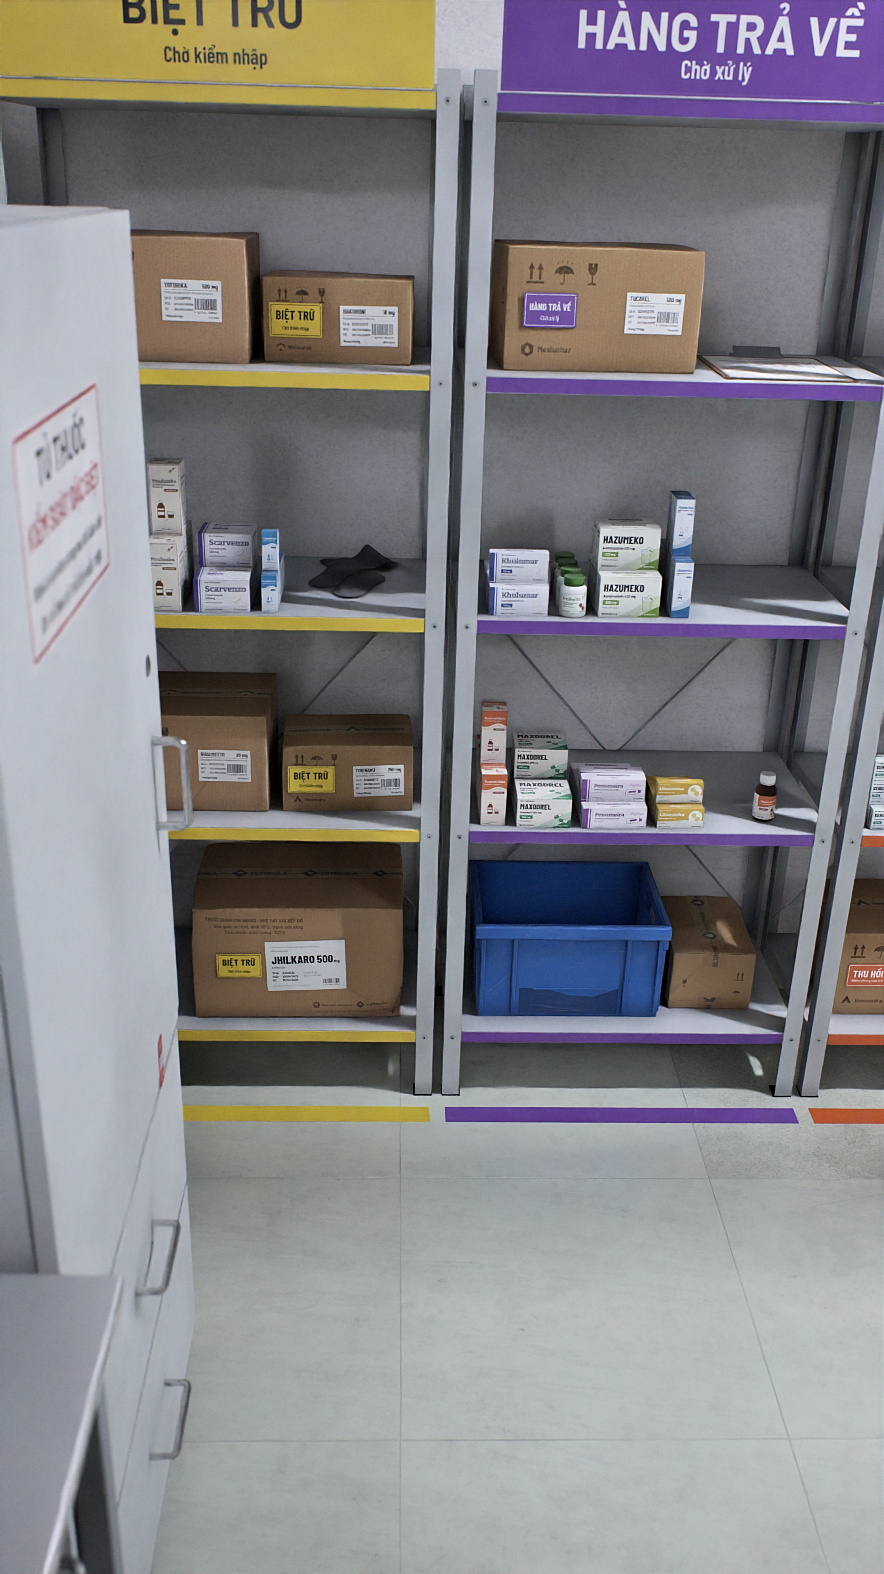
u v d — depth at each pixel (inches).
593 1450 82.10
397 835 103.20
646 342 91.77
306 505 109.68
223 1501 78.31
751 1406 85.34
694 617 98.11
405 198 100.52
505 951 110.34
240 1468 80.32
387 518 110.29
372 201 100.54
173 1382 74.41
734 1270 95.95
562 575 98.71
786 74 82.56
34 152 98.60
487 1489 79.48
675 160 99.95
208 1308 91.50
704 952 112.41
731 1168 105.84
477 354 88.90
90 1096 55.17
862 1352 89.52
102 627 56.32
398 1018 112.19
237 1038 110.37
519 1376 87.00
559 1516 78.00
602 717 117.95
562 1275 95.08
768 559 112.54
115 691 59.11
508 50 81.64
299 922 108.11
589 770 105.40
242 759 103.31
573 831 103.58
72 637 51.09
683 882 124.88
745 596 103.41
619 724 118.26
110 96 82.18
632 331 91.36
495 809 103.57
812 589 105.67
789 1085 113.75
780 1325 91.45
